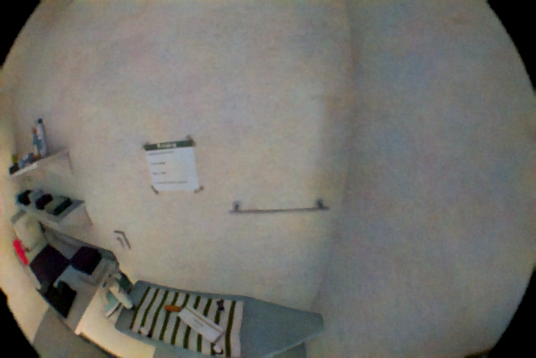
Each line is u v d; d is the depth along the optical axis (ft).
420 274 0.737
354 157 1.812
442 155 0.645
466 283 0.338
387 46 0.904
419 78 0.704
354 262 1.728
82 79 1.363
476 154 0.390
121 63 1.404
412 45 0.646
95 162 1.887
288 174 2.019
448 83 0.481
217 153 1.912
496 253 0.196
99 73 1.394
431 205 0.743
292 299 3.053
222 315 2.097
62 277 1.630
